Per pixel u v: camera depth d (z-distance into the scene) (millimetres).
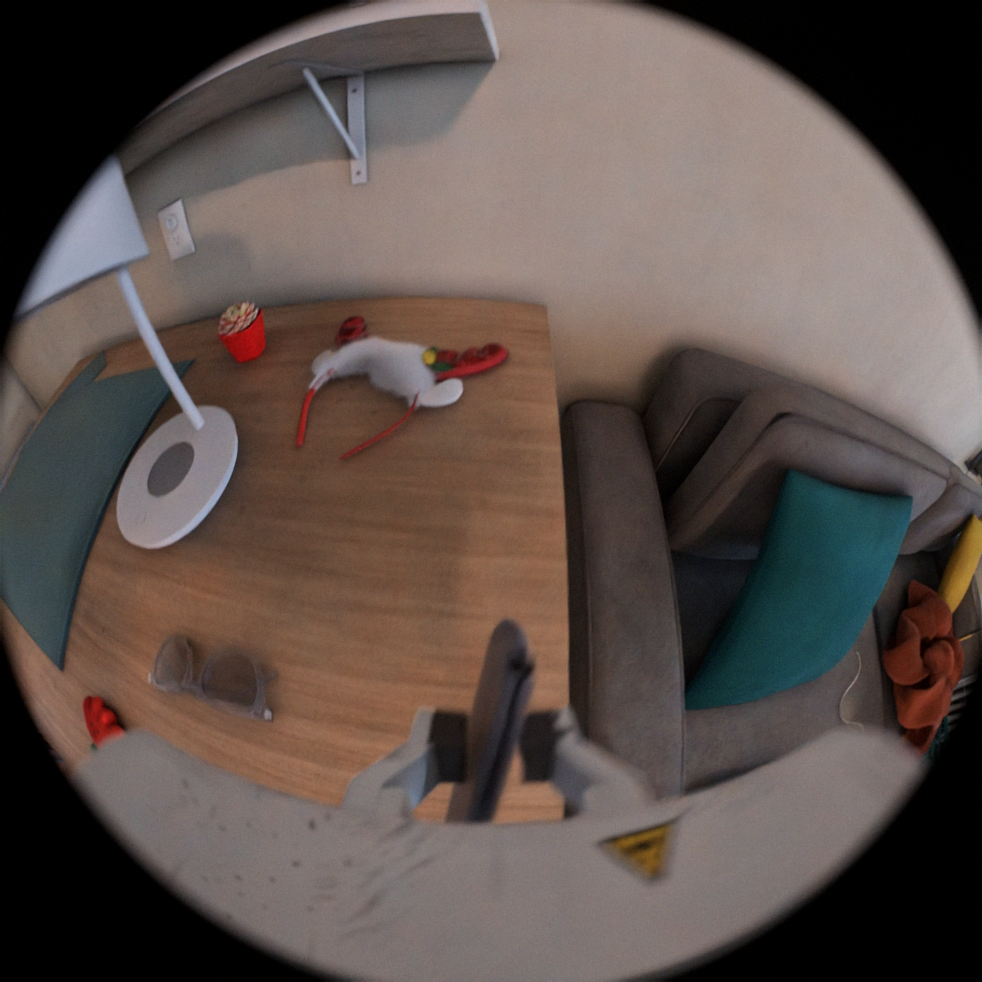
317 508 296
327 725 204
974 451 497
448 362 381
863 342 426
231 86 96
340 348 397
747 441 366
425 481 318
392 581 268
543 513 309
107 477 284
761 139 211
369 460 327
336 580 264
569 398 691
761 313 461
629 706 361
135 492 265
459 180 353
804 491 313
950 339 280
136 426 331
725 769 419
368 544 283
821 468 346
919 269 222
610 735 343
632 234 401
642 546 476
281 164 293
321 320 458
